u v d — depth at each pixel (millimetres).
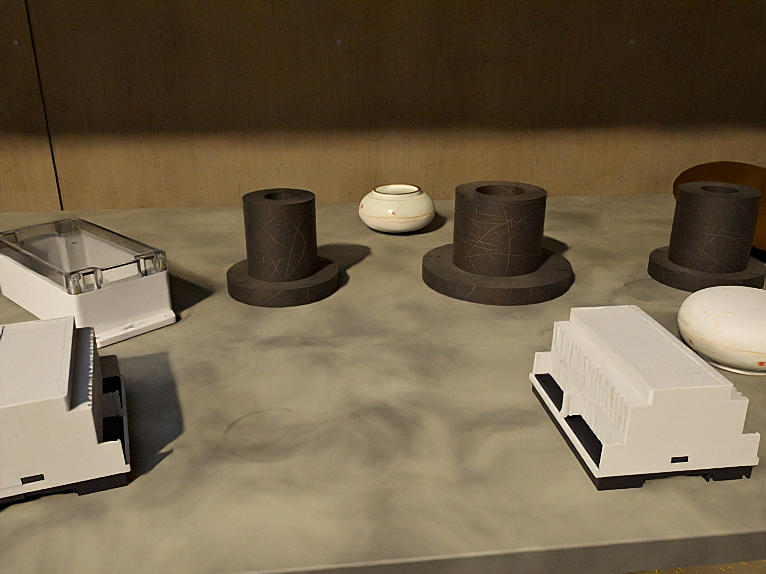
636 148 1001
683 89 977
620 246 743
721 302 470
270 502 344
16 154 904
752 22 954
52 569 301
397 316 563
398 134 953
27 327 404
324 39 897
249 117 921
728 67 973
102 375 438
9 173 912
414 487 355
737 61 971
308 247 596
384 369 477
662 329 400
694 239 615
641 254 717
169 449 386
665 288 624
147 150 922
